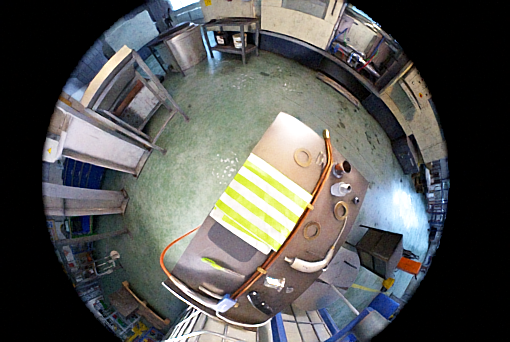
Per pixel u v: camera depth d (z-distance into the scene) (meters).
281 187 0.301
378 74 0.501
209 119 1.224
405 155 0.774
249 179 0.307
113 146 0.740
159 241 1.081
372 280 0.776
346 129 1.133
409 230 0.761
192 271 0.287
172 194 1.140
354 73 0.727
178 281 0.271
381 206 0.971
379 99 0.782
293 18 0.465
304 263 0.257
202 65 1.401
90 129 0.380
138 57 0.293
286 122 0.329
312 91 1.223
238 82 1.284
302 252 0.280
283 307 0.251
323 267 0.248
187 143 1.201
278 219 0.288
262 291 0.268
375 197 0.999
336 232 0.280
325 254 0.273
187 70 1.410
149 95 0.990
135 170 1.190
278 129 0.327
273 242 0.278
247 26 0.874
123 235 1.109
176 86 1.359
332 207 0.291
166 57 1.019
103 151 0.634
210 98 1.268
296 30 0.650
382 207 0.967
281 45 1.131
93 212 0.621
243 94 1.249
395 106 0.561
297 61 1.302
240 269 0.283
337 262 0.377
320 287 0.363
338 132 1.133
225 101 1.247
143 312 0.740
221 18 0.677
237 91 1.261
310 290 0.366
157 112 1.308
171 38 0.681
